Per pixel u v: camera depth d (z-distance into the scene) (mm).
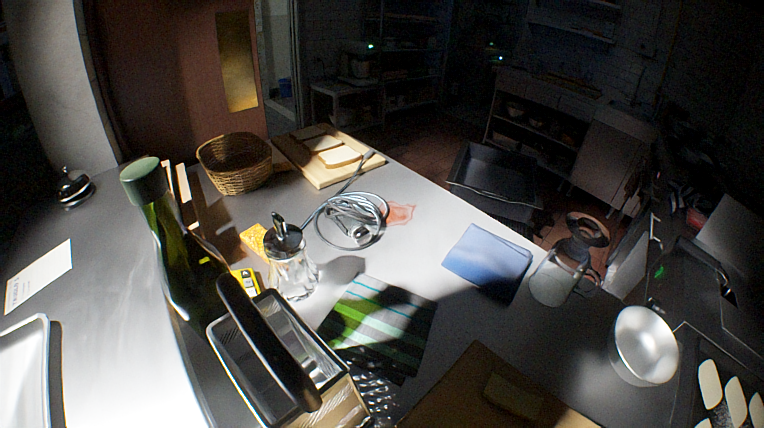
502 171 1801
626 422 200
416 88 3468
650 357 250
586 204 2124
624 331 294
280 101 3979
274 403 252
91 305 202
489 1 3916
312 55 2570
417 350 314
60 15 236
